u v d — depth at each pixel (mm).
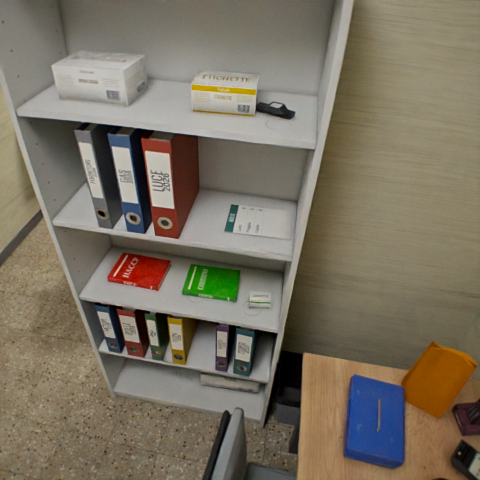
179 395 1895
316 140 872
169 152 944
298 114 970
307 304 1712
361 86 1067
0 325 2258
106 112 931
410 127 1117
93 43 1085
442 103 1053
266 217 1233
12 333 2221
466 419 1145
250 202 1298
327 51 946
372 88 1065
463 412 1162
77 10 1028
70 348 2168
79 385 2002
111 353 1663
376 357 1878
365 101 1092
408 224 1339
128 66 929
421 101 1062
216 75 959
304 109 996
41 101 976
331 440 1134
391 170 1217
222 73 972
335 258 1502
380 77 1042
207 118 930
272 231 1179
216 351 1512
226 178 1308
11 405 1890
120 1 996
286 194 1307
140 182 1050
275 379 2076
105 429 1837
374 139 1161
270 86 1081
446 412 1204
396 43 976
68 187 1245
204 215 1232
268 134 877
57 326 2277
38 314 2336
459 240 1343
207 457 1763
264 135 872
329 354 1932
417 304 1588
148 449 1777
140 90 1018
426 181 1220
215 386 1927
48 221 1175
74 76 937
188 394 1901
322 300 1677
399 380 1291
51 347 2167
